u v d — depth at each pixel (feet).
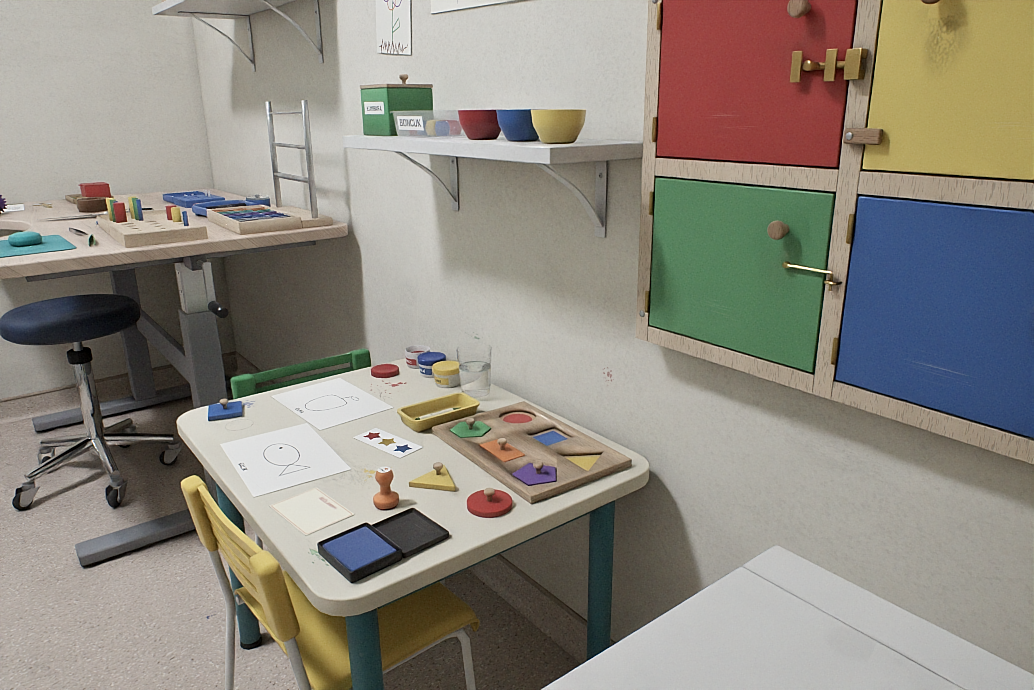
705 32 2.903
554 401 4.426
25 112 7.779
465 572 5.555
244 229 5.594
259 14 6.889
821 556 3.137
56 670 4.604
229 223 5.773
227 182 8.669
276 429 4.154
